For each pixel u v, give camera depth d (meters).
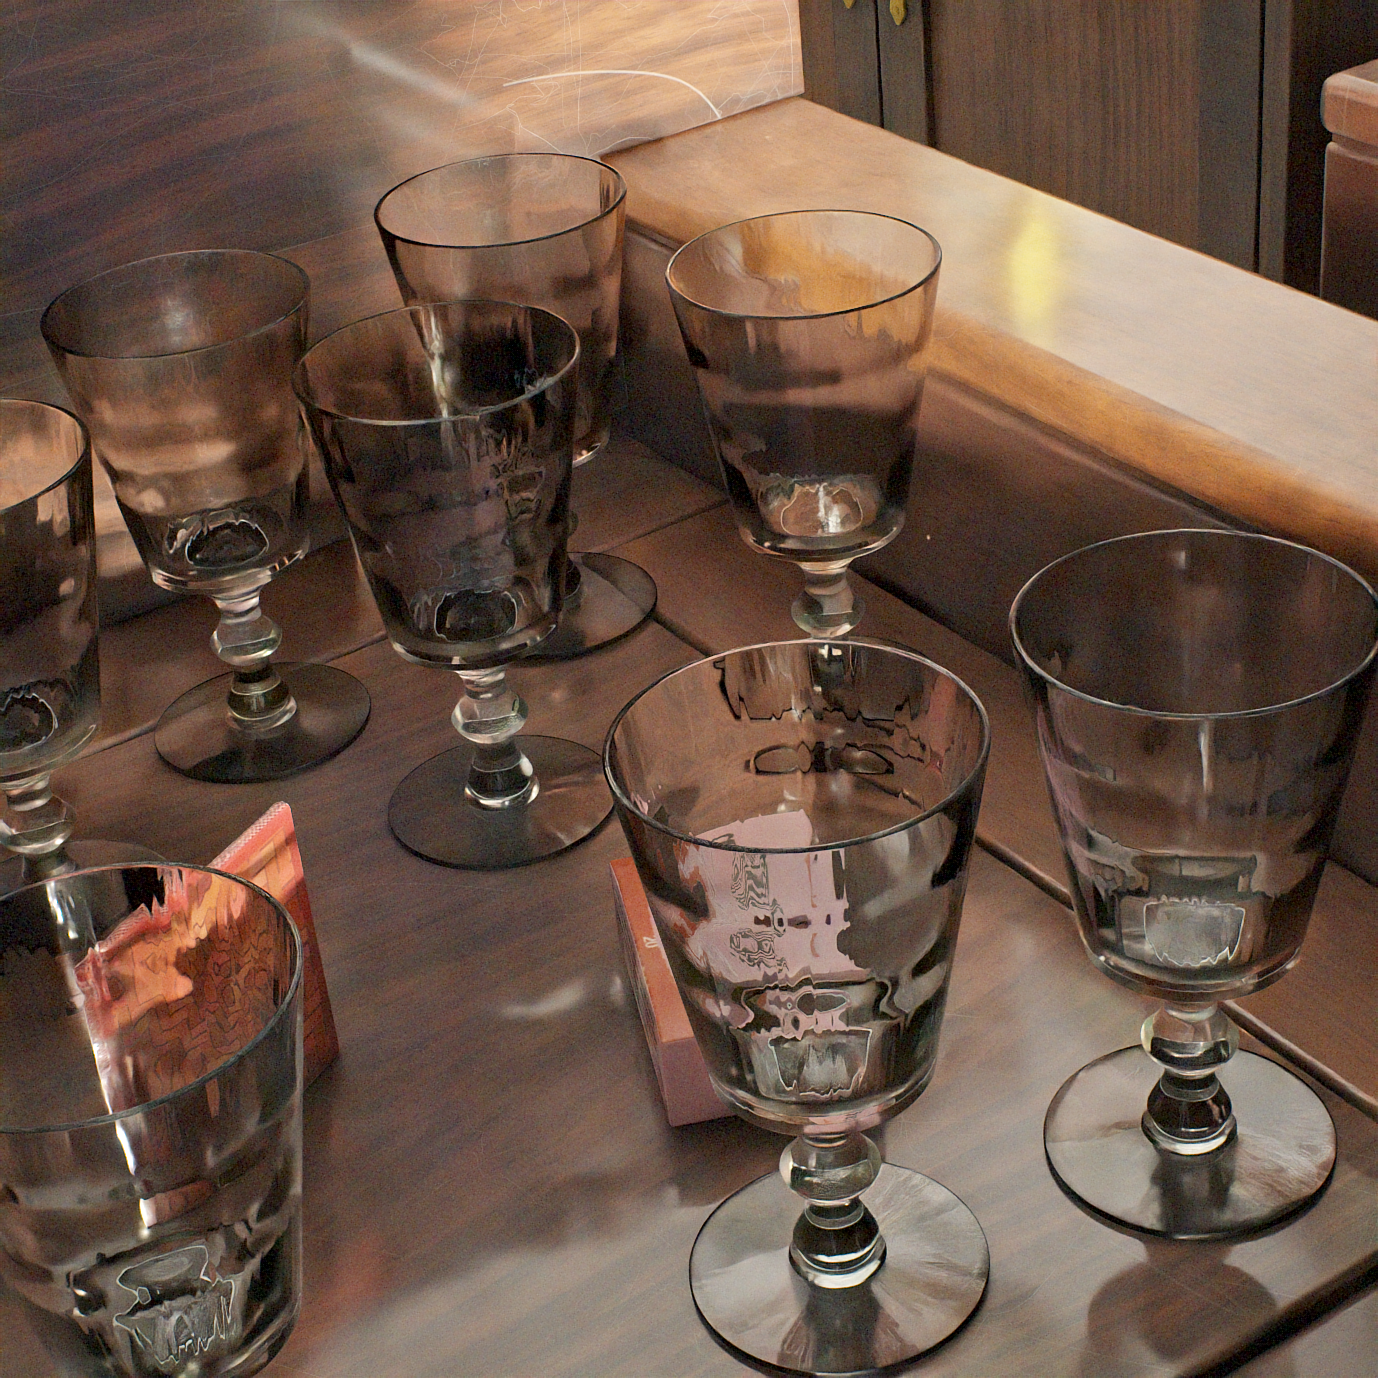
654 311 1.028
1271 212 1.497
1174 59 1.531
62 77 0.880
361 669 0.933
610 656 0.925
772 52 1.039
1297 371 0.796
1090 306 0.852
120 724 0.915
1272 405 0.778
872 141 1.003
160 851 0.845
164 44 0.896
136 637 0.968
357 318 0.981
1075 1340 0.627
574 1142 0.705
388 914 0.803
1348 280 1.052
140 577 0.974
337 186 0.955
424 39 0.950
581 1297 0.655
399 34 0.944
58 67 0.878
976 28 1.679
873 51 1.772
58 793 0.881
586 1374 0.633
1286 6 1.428
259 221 0.943
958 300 0.866
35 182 0.890
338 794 0.864
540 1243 0.673
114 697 0.932
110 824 0.862
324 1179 0.702
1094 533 0.832
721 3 1.016
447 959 0.781
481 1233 0.678
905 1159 0.687
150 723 0.915
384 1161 0.706
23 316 0.907
